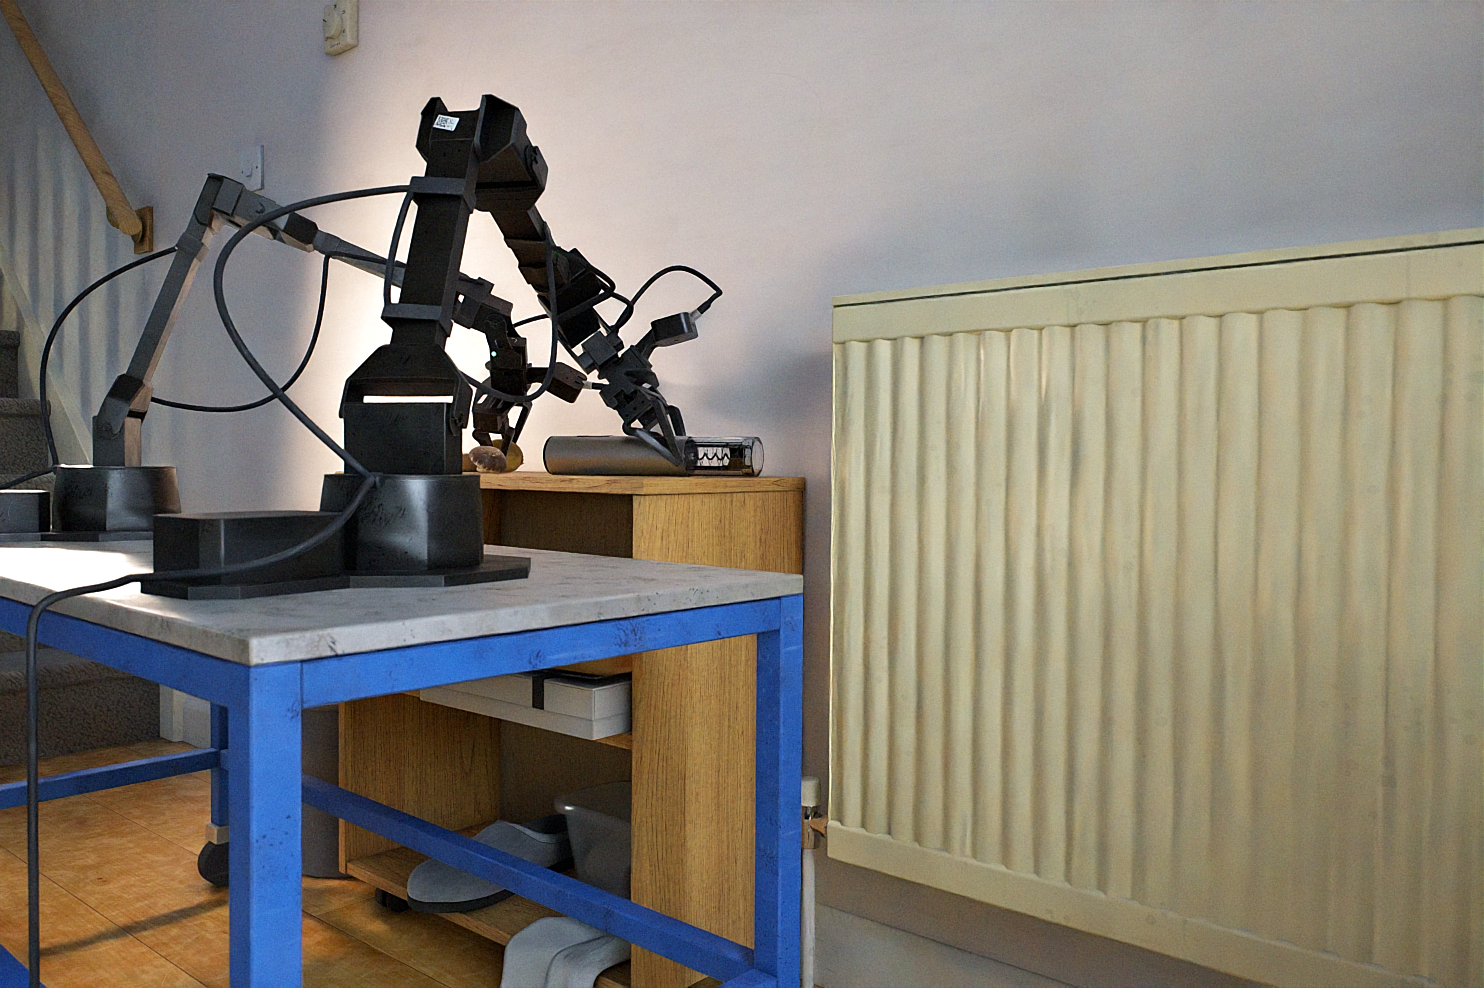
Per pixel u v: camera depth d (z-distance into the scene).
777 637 0.938
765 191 1.418
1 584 0.893
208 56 2.402
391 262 0.967
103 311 2.790
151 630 0.696
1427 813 0.887
